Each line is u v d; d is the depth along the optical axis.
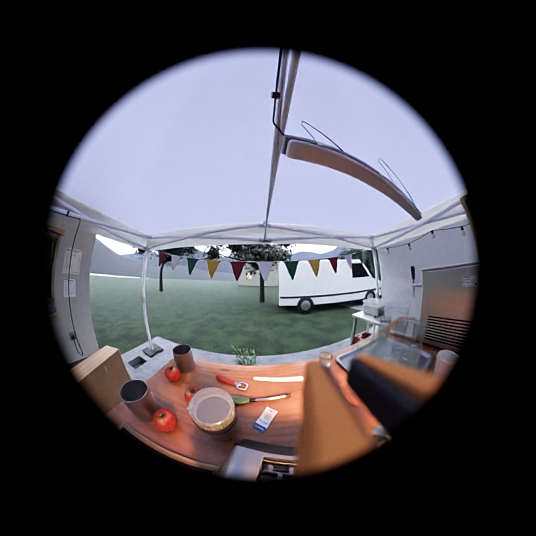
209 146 0.436
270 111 0.252
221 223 1.224
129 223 0.737
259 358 1.317
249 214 1.115
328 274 3.415
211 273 1.171
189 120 0.222
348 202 0.842
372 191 0.628
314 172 0.638
